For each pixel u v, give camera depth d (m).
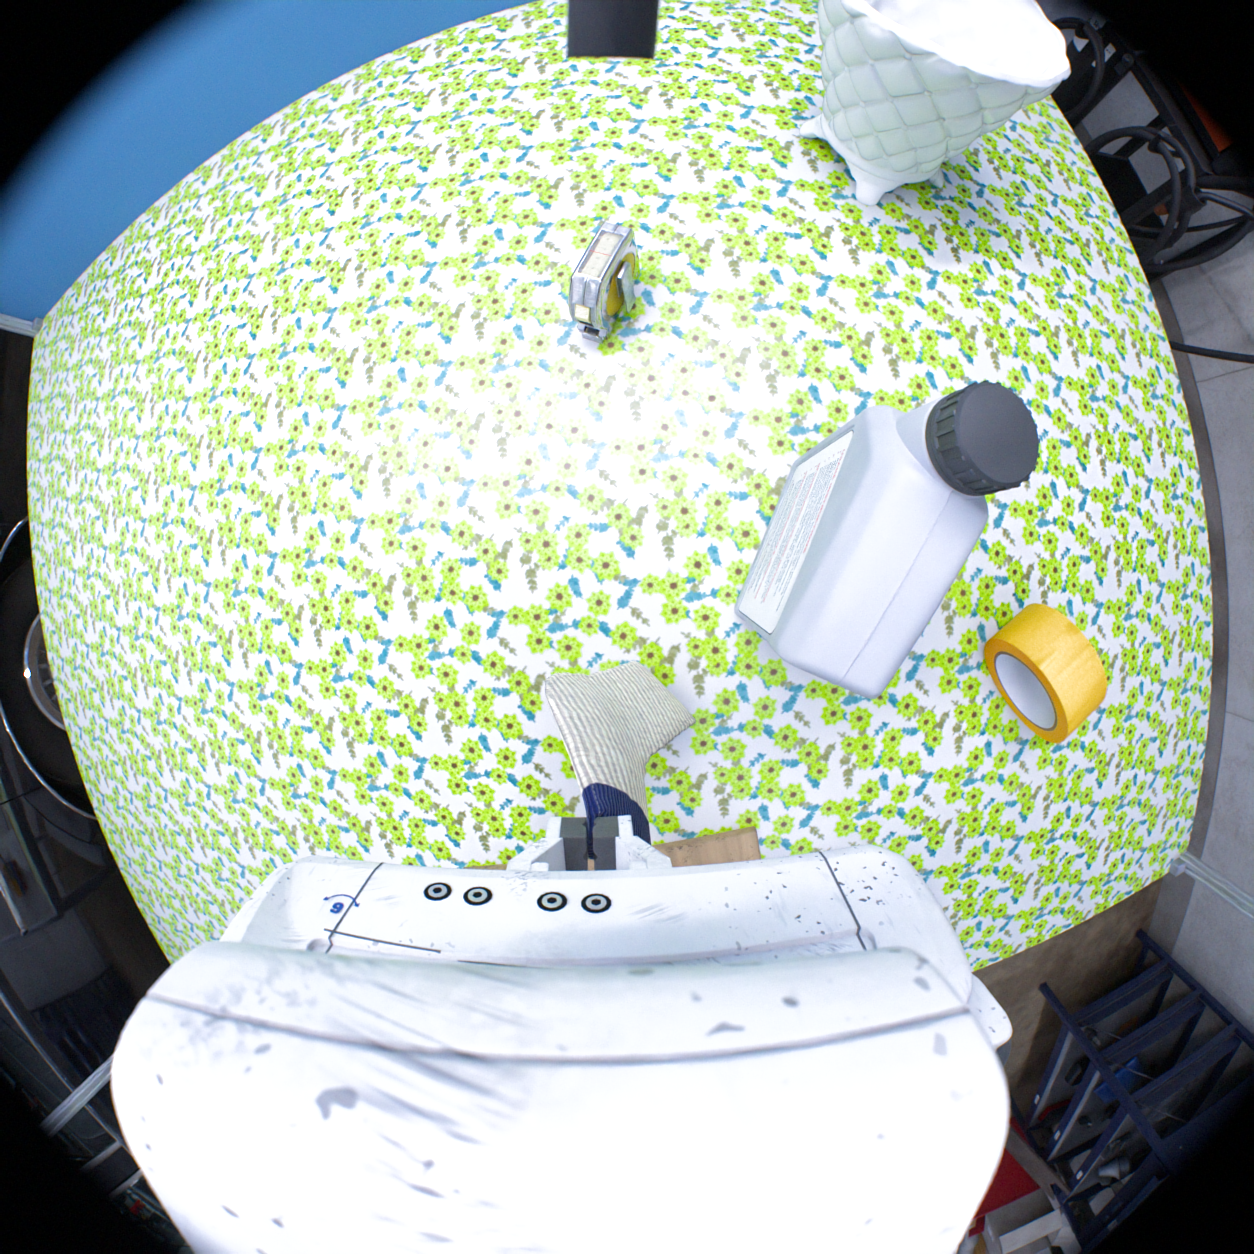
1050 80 0.141
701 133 0.358
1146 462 0.365
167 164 0.343
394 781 0.471
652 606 0.428
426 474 0.426
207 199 0.391
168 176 0.364
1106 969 1.201
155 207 0.394
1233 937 0.734
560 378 0.407
